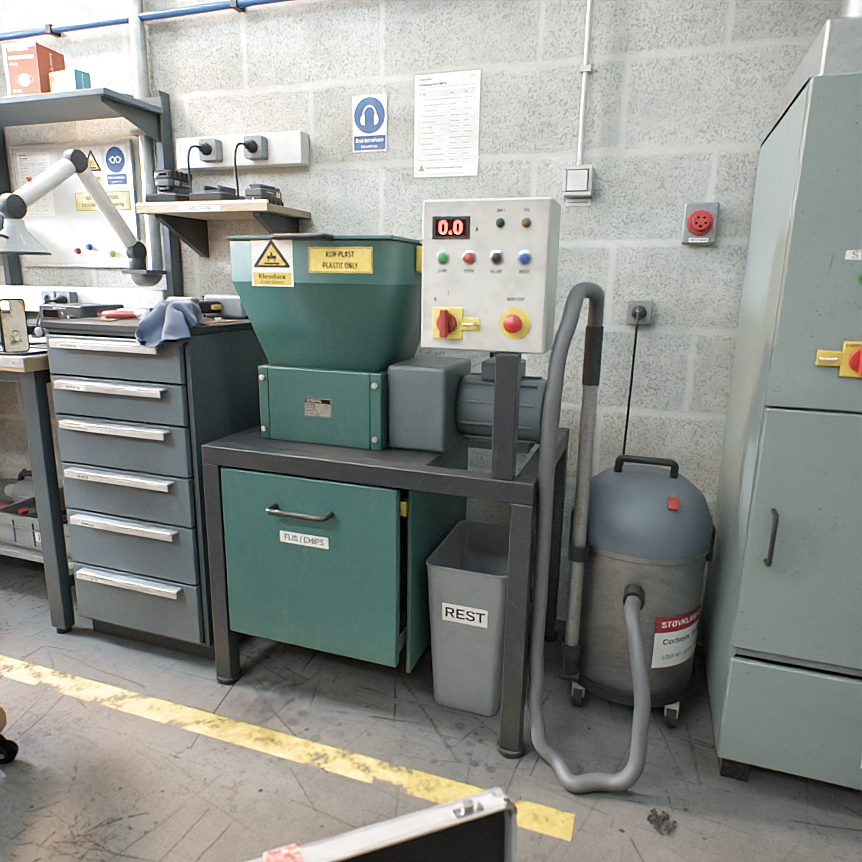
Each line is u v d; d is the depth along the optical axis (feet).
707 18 5.573
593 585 5.436
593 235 6.250
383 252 4.893
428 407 5.290
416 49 6.432
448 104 6.432
